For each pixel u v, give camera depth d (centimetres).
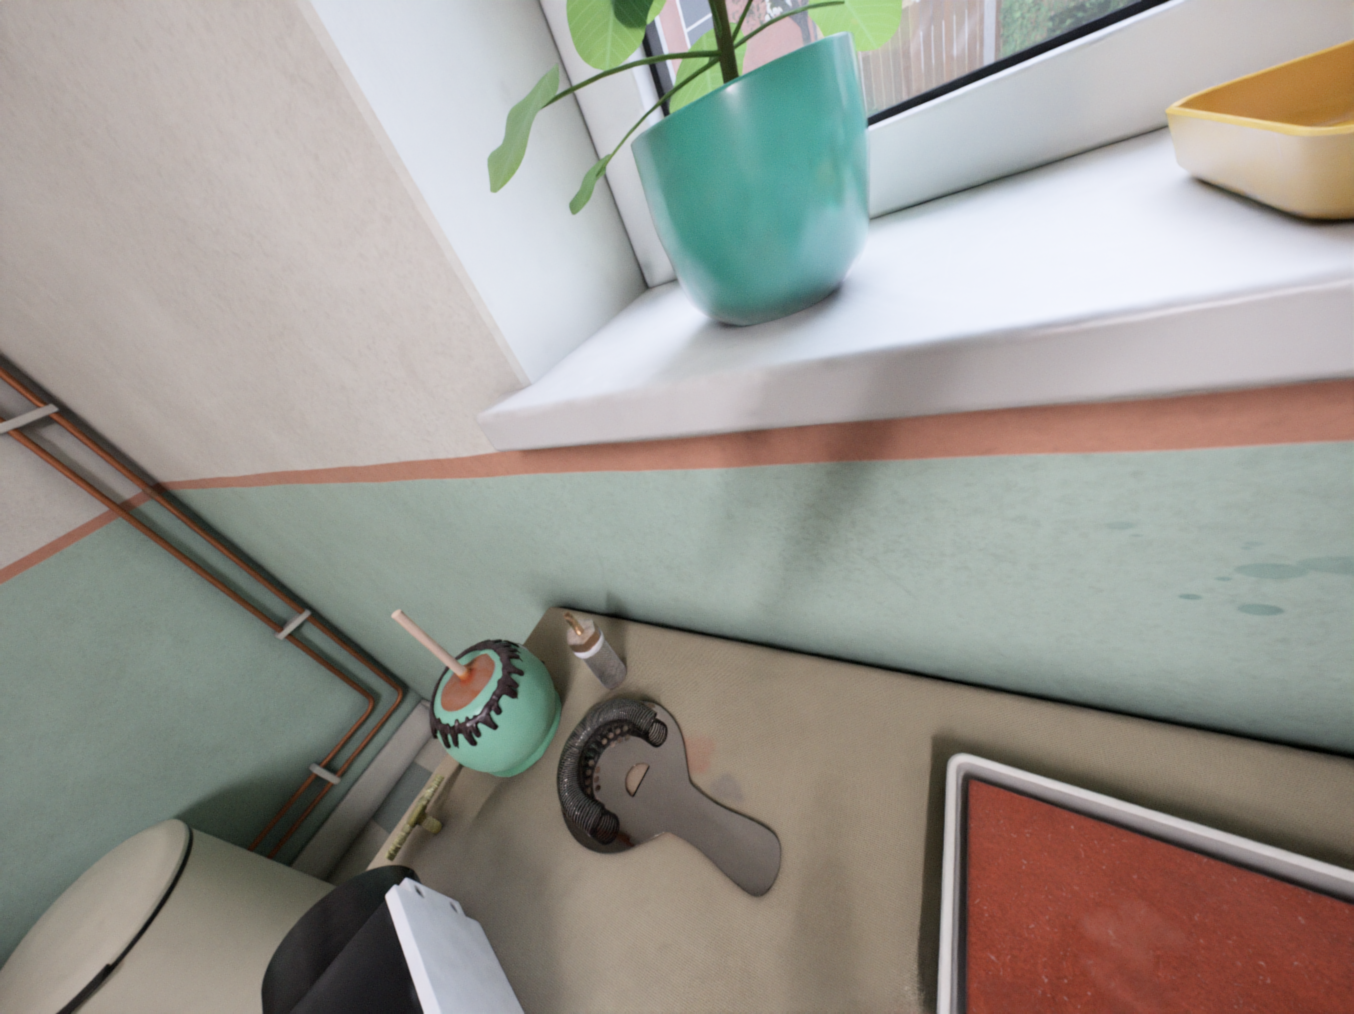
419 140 22.7
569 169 31.9
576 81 31.7
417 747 147.3
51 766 88.6
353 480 50.8
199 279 36.6
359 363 34.6
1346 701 19.2
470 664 33.7
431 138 23.3
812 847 24.1
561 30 30.2
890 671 29.9
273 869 96.3
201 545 107.3
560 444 25.8
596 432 23.7
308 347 36.3
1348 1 18.4
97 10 23.4
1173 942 16.9
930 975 19.3
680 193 17.9
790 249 18.0
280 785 118.5
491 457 35.3
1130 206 16.7
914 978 19.4
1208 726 23.0
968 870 20.4
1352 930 15.8
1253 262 11.4
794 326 19.7
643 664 37.4
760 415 18.7
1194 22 20.1
